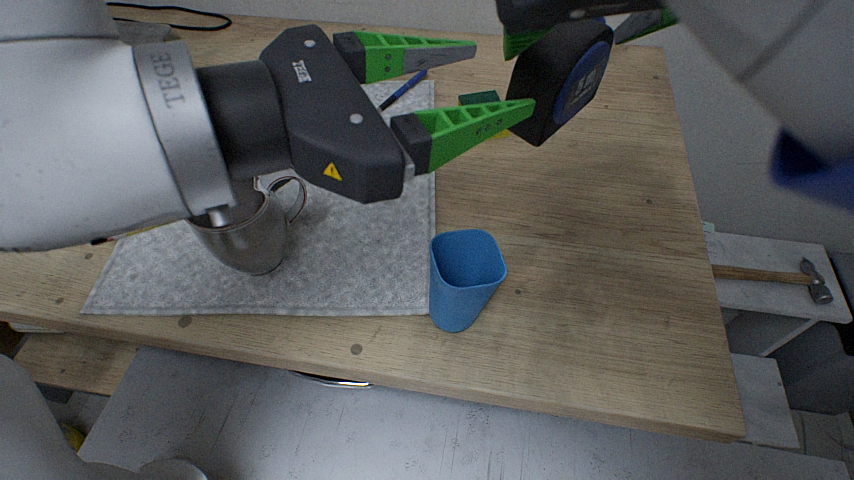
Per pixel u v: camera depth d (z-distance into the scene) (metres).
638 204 0.569
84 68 0.169
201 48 0.795
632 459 0.520
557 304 0.489
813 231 1.058
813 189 0.068
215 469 0.522
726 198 1.023
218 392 0.574
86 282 0.516
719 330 0.468
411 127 0.215
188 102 0.180
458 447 0.531
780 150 0.089
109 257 0.531
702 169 0.970
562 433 0.538
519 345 0.463
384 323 0.480
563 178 0.598
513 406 0.456
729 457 0.519
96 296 0.500
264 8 0.848
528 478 0.510
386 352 0.461
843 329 0.988
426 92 0.704
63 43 0.163
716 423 0.415
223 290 0.501
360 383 0.540
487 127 0.239
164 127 0.177
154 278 0.513
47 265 0.531
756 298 0.938
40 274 0.524
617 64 0.745
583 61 0.257
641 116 0.668
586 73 0.270
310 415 0.555
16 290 0.512
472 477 0.512
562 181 0.595
